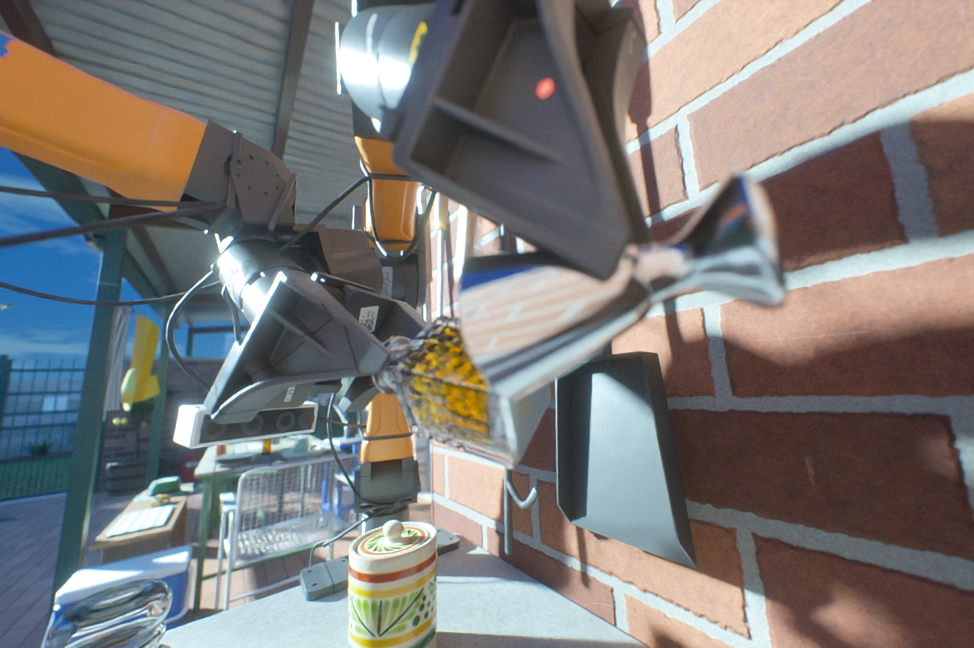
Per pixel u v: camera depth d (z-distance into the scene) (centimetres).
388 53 15.7
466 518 55.0
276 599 40.0
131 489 453.1
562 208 9.9
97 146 21.3
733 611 25.7
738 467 26.0
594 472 31.2
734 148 27.6
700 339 28.7
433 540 30.9
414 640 27.9
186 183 23.9
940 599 18.4
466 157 12.2
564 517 39.1
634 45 14.6
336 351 19.2
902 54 20.7
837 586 21.5
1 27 116.6
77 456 180.7
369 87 17.9
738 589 25.5
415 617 28.2
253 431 26.2
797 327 23.8
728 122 28.0
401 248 44.2
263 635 34.0
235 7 120.6
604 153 9.4
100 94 21.7
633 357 29.2
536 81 10.8
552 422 41.4
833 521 21.8
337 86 157.2
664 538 25.8
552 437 41.3
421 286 44.6
